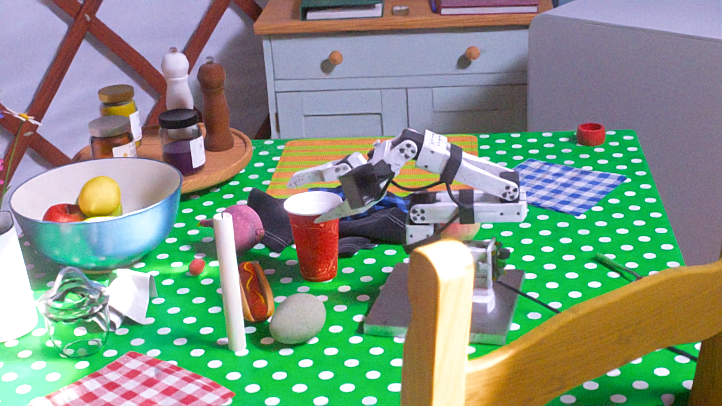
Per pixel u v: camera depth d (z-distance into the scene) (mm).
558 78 2438
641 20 2313
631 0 2463
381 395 1361
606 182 1893
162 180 1792
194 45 3143
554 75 2442
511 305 1506
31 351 1504
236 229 1693
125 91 2030
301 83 2846
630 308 1083
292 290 1618
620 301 1069
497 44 2768
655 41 2257
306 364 1435
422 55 2793
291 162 2061
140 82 3140
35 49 2929
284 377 1410
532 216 1796
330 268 1631
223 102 2009
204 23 3140
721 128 2225
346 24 2757
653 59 2273
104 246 1626
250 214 1709
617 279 1590
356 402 1351
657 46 2258
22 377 1446
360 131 2890
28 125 2911
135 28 3084
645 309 1098
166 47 3156
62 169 1801
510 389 1052
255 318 1519
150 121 3134
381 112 2860
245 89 3333
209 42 3222
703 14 2328
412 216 1473
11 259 1509
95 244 1621
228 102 3318
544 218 1787
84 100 3056
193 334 1521
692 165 2294
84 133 3080
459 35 2767
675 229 2369
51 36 2947
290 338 1454
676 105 2273
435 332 956
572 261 1648
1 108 2864
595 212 1796
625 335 1098
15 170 2920
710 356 1270
